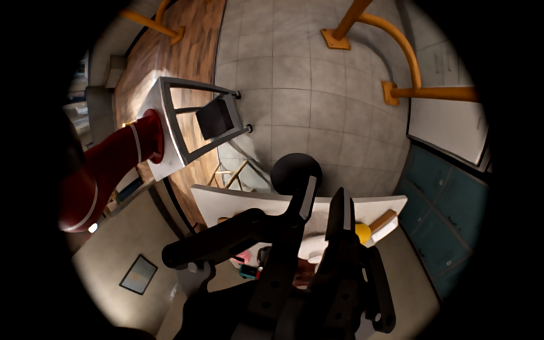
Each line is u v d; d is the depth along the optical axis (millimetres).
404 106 529
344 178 1009
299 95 766
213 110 588
